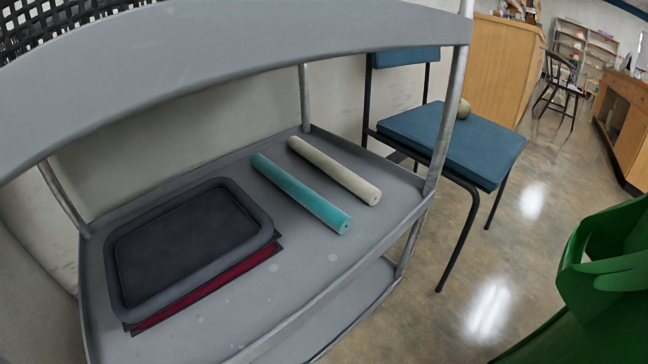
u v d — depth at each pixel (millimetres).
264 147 636
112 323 246
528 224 929
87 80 60
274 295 312
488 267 786
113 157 432
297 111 741
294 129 683
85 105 63
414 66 1068
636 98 896
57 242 374
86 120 66
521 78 1185
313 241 389
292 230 409
